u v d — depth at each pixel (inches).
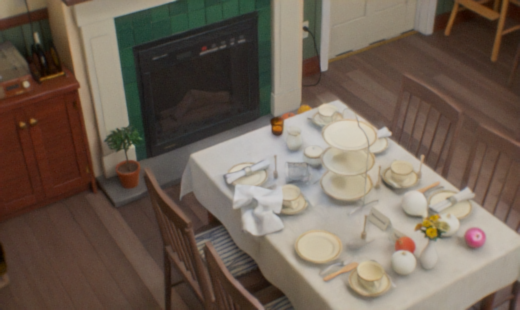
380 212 108.70
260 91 178.55
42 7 151.14
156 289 140.02
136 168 161.14
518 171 167.20
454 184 163.85
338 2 201.03
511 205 120.55
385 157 122.99
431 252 100.50
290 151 124.65
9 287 140.90
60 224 154.92
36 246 149.73
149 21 152.06
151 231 152.87
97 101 153.33
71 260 146.44
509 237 107.36
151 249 148.63
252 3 163.93
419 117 184.96
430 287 99.80
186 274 118.36
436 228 97.75
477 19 227.12
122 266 144.97
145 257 146.86
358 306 97.30
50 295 139.13
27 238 151.64
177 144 172.16
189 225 103.74
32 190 153.61
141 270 144.03
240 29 165.13
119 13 145.59
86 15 141.99
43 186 154.21
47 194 155.77
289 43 173.70
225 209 118.35
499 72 201.85
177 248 118.76
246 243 114.92
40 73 146.32
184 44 159.00
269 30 170.49
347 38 209.04
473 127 181.24
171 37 156.72
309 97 192.97
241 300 93.82
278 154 124.02
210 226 127.33
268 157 123.39
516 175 166.06
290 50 174.98
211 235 124.12
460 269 102.39
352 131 110.35
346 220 110.71
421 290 99.39
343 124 111.38
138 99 160.40
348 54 210.55
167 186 163.70
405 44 215.07
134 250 148.47
